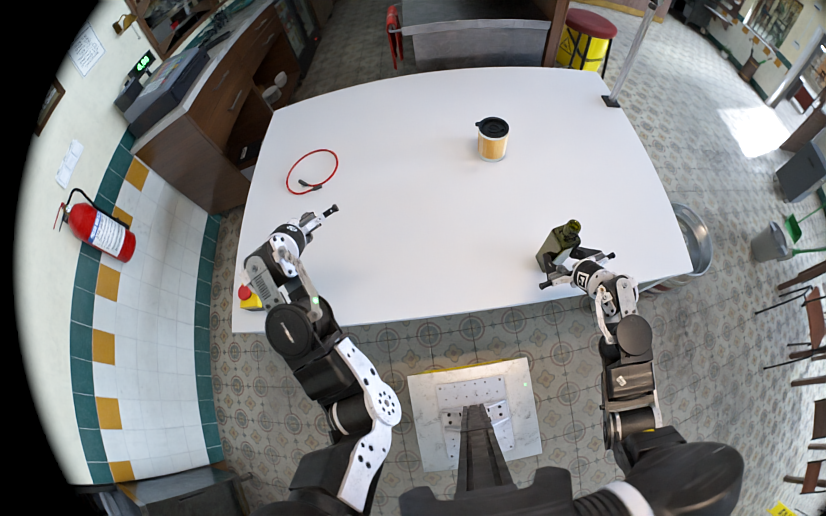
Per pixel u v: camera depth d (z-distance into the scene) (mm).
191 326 1141
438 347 1303
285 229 345
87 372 308
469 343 1308
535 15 779
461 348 1301
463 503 170
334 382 283
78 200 322
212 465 1020
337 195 745
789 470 785
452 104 848
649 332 360
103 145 426
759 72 2074
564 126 819
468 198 734
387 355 1291
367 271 676
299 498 157
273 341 268
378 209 728
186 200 1173
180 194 1114
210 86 813
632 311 383
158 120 651
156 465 520
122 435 393
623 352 358
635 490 130
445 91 871
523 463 1123
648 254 684
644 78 1990
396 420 316
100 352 425
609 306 421
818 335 767
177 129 737
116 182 576
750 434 1023
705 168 1657
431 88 879
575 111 845
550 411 1201
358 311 646
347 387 298
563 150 786
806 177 1190
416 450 1149
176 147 820
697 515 86
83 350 316
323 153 797
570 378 1246
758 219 1529
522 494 170
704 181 1615
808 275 988
